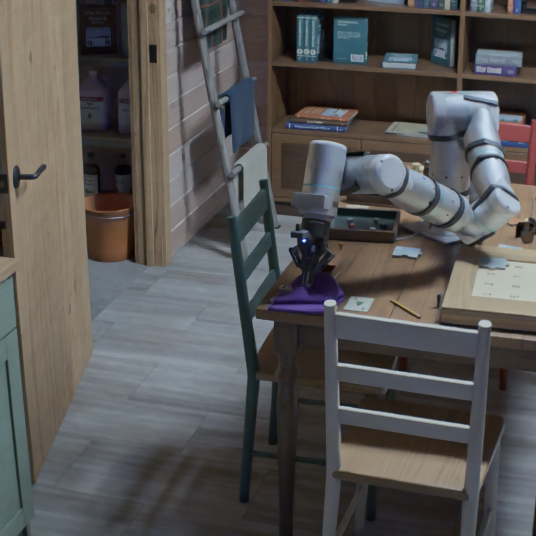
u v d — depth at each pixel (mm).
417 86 5834
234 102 5208
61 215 3816
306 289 2986
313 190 2964
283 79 5927
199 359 4374
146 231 5225
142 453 3717
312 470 3623
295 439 3139
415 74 5500
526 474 3585
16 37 3183
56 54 3673
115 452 3721
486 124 3297
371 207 3735
